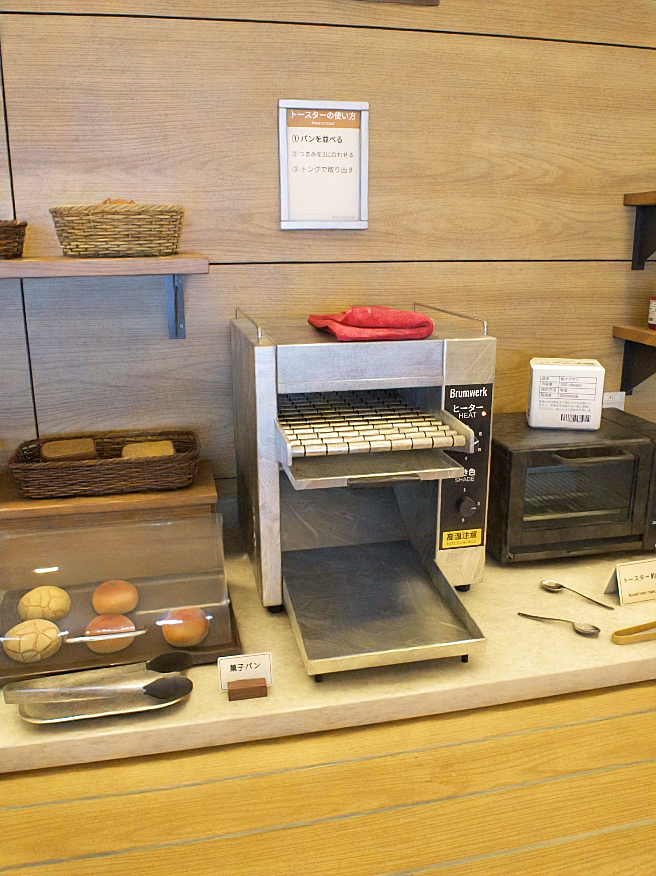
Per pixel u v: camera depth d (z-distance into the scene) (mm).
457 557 1190
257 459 1076
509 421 1425
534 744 929
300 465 1079
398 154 1410
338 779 872
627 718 976
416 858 755
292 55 1323
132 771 884
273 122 1346
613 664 1019
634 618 1138
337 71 1346
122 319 1379
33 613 1101
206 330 1418
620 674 1026
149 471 1255
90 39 1245
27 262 1044
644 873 729
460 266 1495
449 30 1370
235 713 917
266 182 1371
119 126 1292
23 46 1225
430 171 1432
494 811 818
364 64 1353
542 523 1459
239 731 916
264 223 1390
